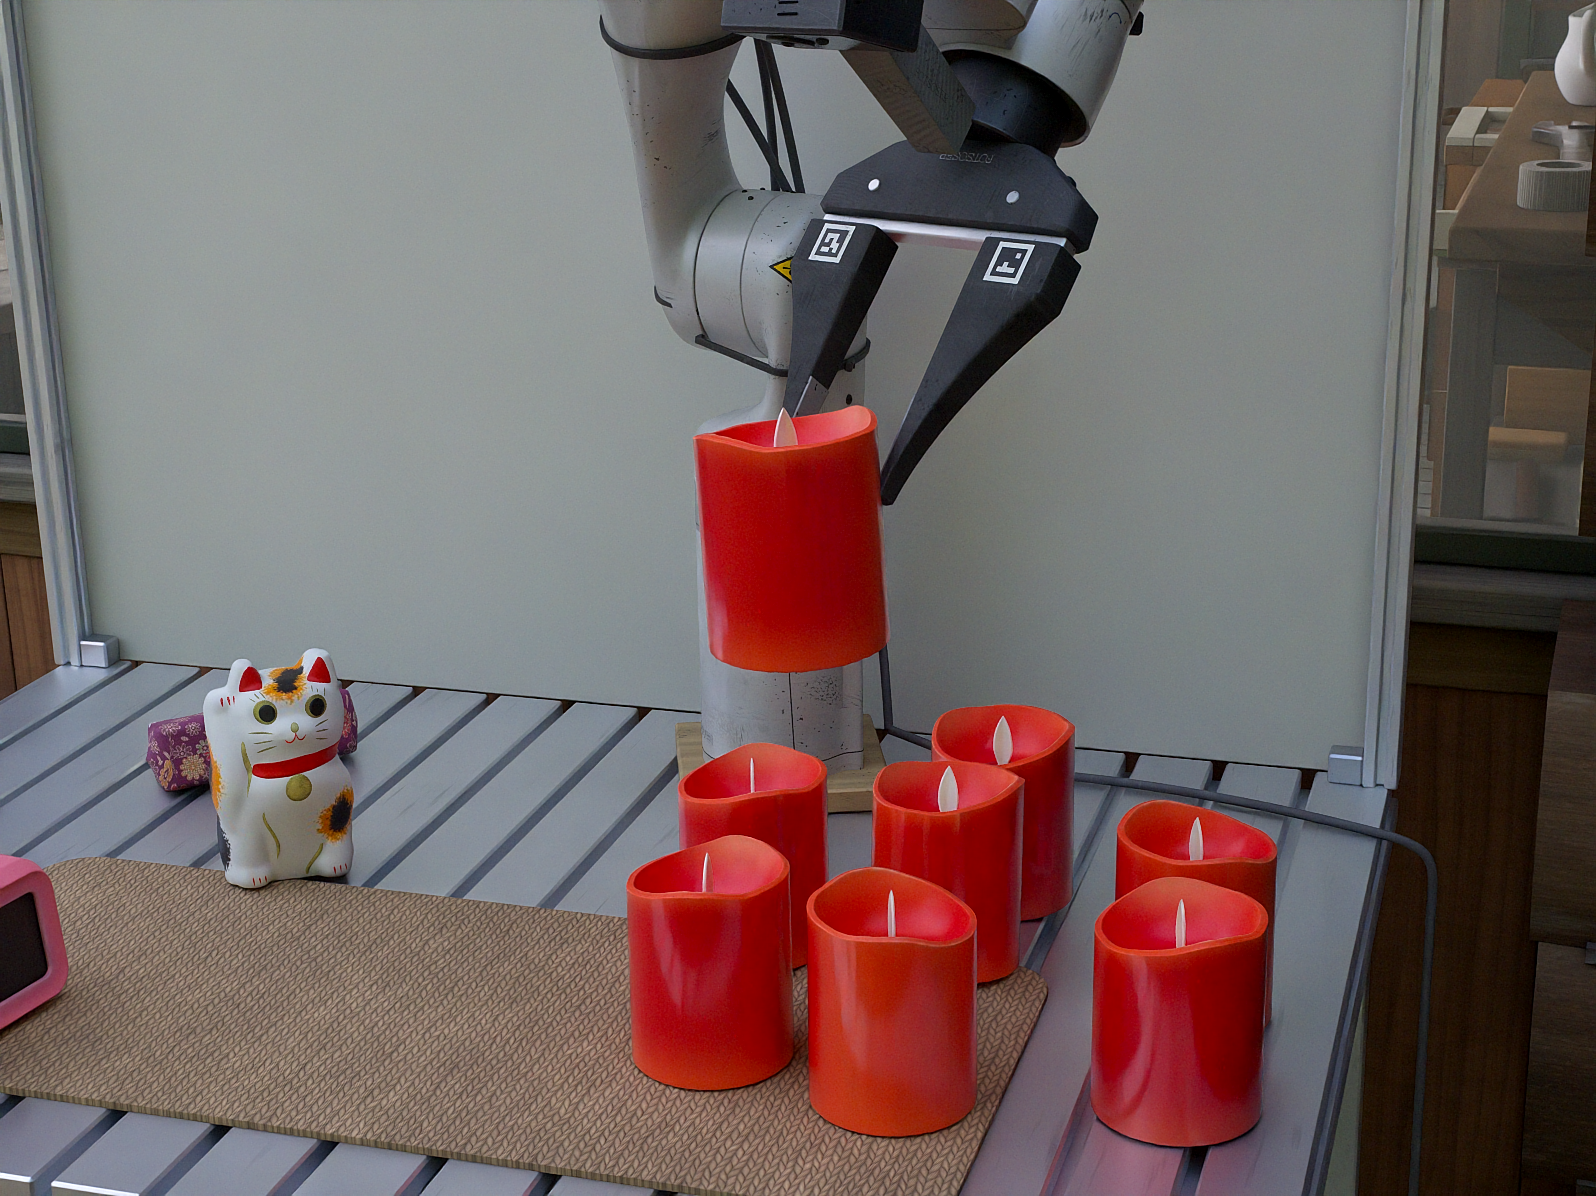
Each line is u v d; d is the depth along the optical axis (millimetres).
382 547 1628
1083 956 1260
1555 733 1341
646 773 1501
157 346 1631
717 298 1366
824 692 1434
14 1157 1096
